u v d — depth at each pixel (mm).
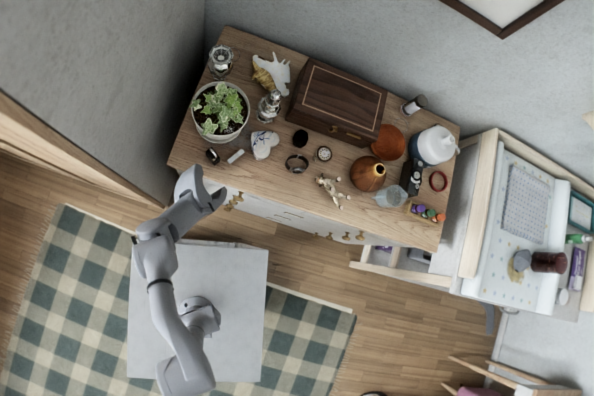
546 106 926
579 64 709
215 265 921
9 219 1459
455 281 1075
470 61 871
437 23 777
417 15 774
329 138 1049
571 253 1267
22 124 316
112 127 601
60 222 1535
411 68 996
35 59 296
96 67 446
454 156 1176
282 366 1759
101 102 511
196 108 820
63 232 1533
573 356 1587
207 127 809
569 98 845
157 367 438
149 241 577
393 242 1254
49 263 1494
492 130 1122
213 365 885
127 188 853
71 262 1528
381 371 1915
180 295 886
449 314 2085
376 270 1611
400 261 1536
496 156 1113
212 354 889
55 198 1542
